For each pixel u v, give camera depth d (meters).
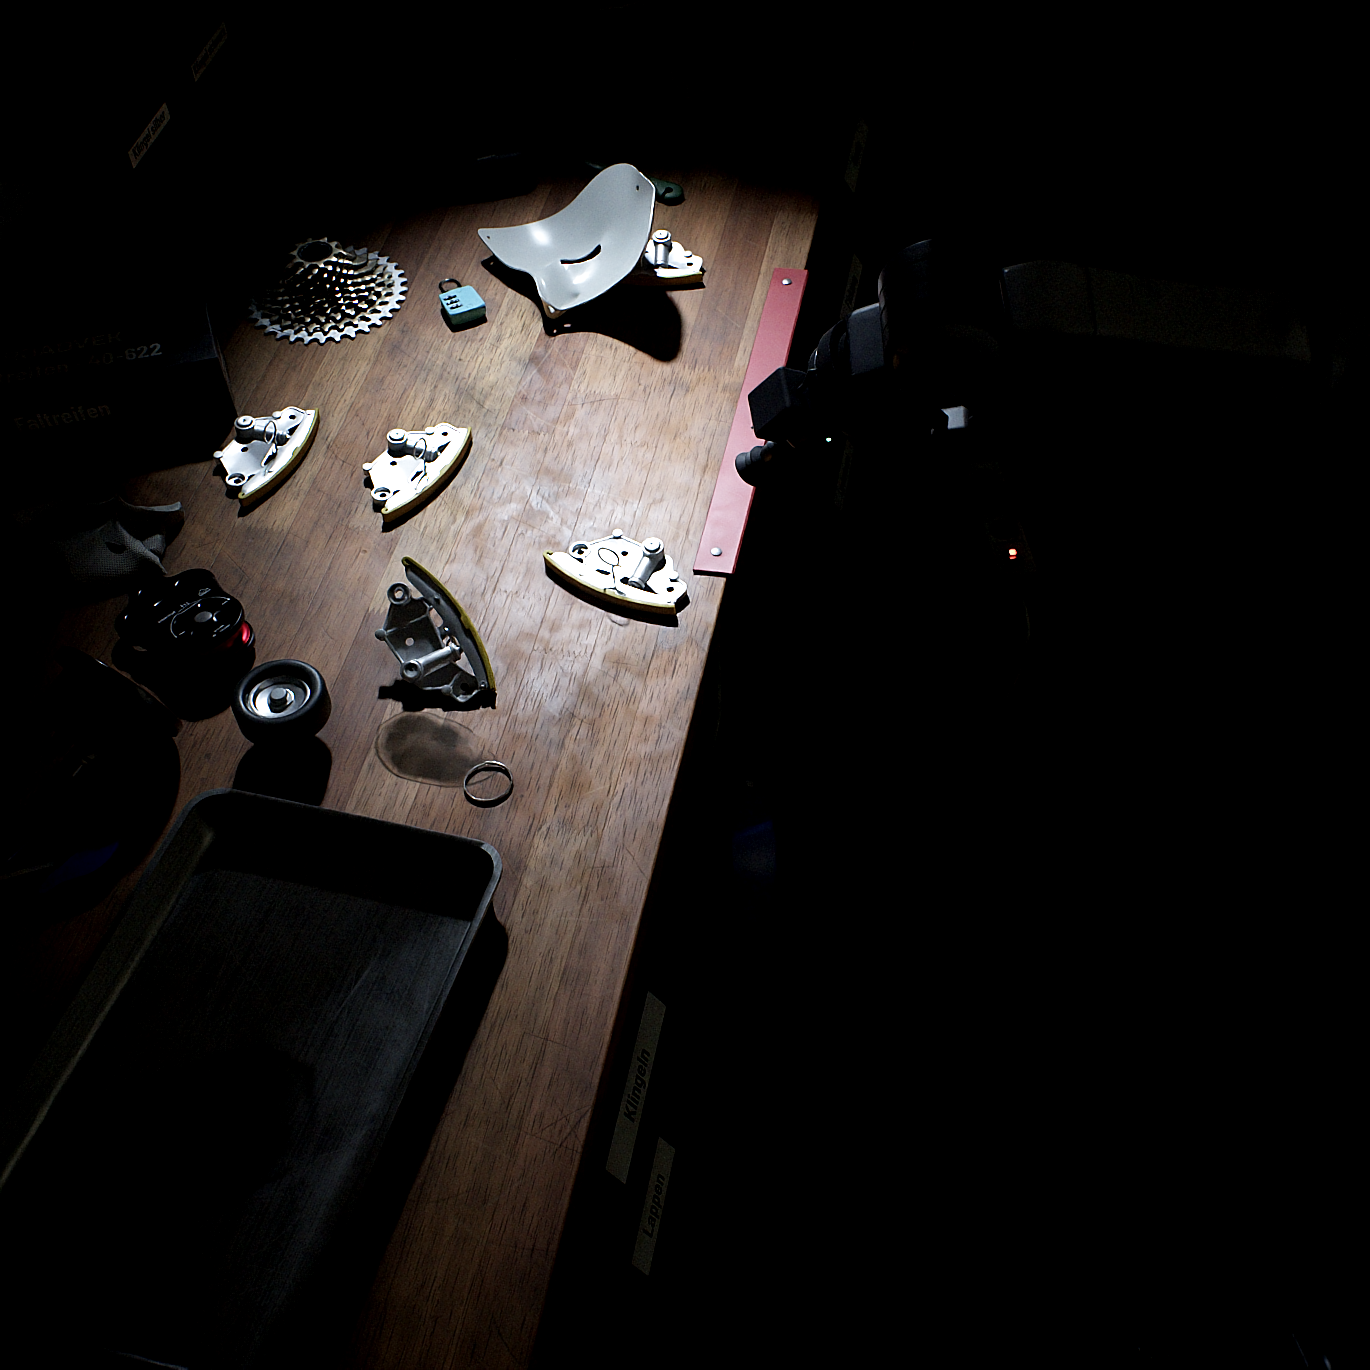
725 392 1.325
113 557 1.199
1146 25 2.241
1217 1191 1.741
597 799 1.060
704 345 1.366
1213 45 2.231
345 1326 0.849
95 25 1.342
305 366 1.366
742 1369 1.644
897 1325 1.662
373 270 1.434
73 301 1.433
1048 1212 1.731
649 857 1.029
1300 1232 1.712
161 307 1.424
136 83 1.374
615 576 1.180
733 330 1.377
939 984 1.909
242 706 1.065
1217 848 1.729
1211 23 2.210
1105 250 2.498
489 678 1.115
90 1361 0.815
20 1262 0.879
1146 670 2.211
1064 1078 1.828
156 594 1.189
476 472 1.273
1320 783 1.756
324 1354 0.841
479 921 0.967
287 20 1.739
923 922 1.965
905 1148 1.781
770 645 1.964
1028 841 2.036
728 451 1.273
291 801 1.031
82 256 1.476
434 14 1.740
